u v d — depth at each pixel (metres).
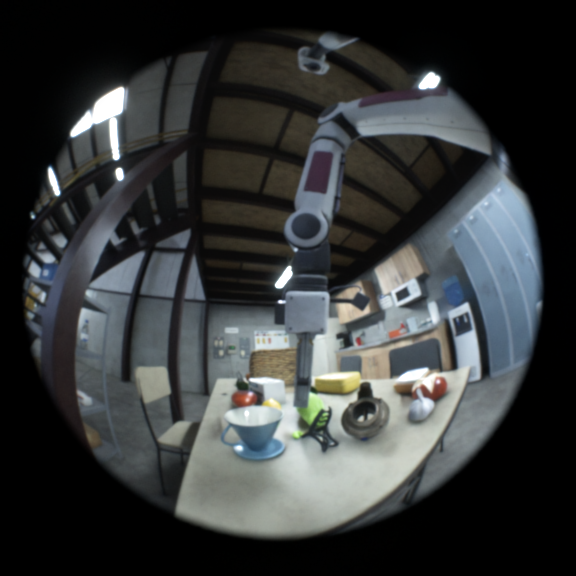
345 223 2.059
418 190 1.509
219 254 2.532
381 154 1.161
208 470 0.098
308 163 0.242
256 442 0.172
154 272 3.833
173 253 4.375
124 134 1.430
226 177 1.440
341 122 0.203
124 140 1.607
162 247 4.109
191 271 4.312
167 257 4.217
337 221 1.996
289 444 0.204
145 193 1.029
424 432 0.102
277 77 0.481
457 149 0.608
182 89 1.159
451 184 1.078
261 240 2.211
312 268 0.220
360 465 0.098
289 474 0.108
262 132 1.022
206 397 2.537
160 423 0.947
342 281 3.764
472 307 0.989
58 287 0.101
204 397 2.515
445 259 1.440
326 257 0.229
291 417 0.357
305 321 0.204
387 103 0.091
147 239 1.375
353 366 1.199
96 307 0.517
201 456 0.132
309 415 0.286
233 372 3.361
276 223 2.202
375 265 2.820
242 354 3.628
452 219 1.240
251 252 2.763
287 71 0.419
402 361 0.739
